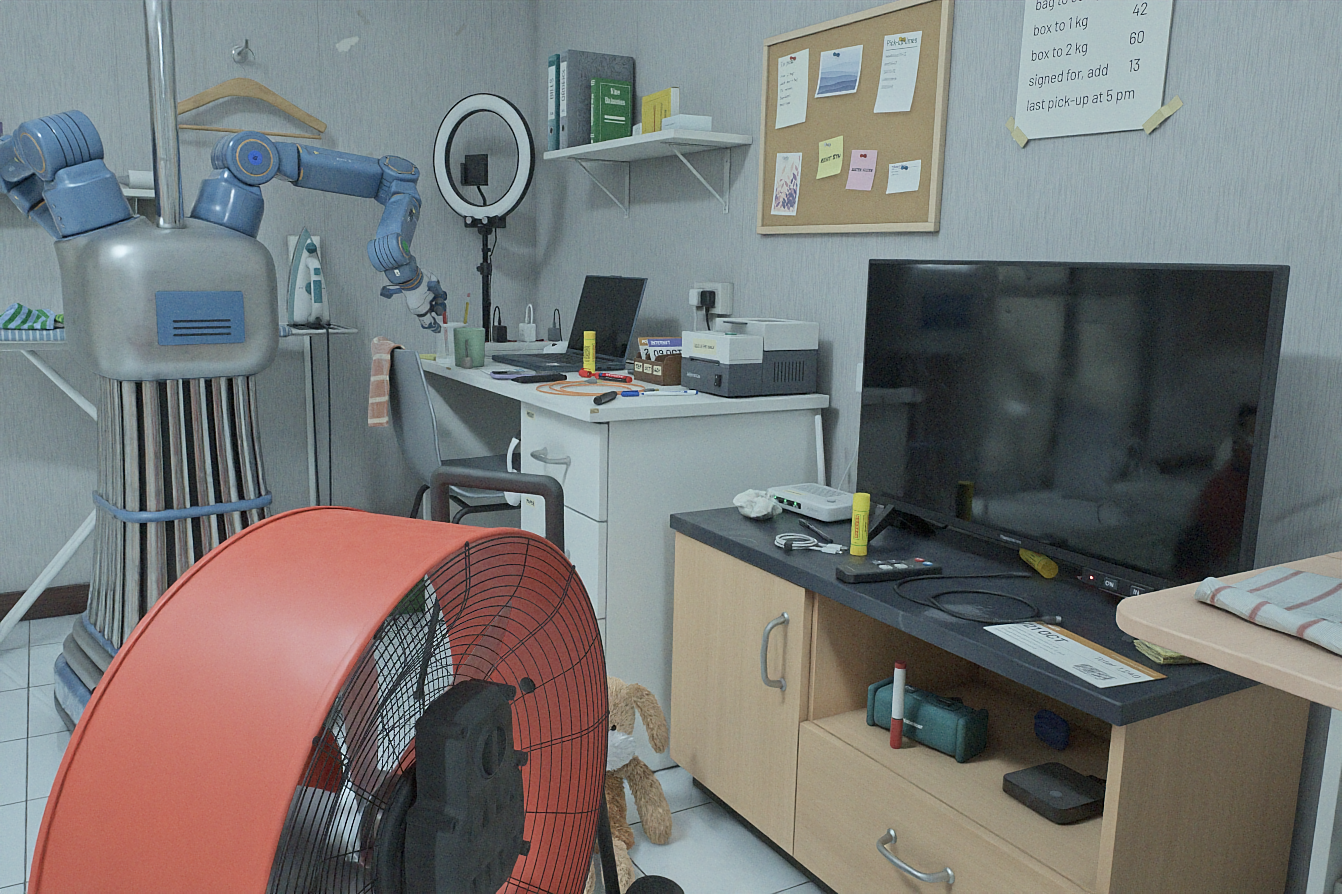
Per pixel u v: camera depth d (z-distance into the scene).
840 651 1.707
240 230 2.222
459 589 1.372
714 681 1.913
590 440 1.993
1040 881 1.291
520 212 3.477
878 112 2.047
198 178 2.987
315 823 1.050
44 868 0.866
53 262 2.846
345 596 0.936
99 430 2.183
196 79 2.945
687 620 1.981
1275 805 1.385
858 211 2.116
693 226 2.671
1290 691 0.789
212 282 2.066
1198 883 1.322
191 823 0.829
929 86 1.927
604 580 2.015
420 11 3.216
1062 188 1.707
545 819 1.296
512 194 3.087
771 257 2.396
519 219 3.479
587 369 2.478
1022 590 1.570
